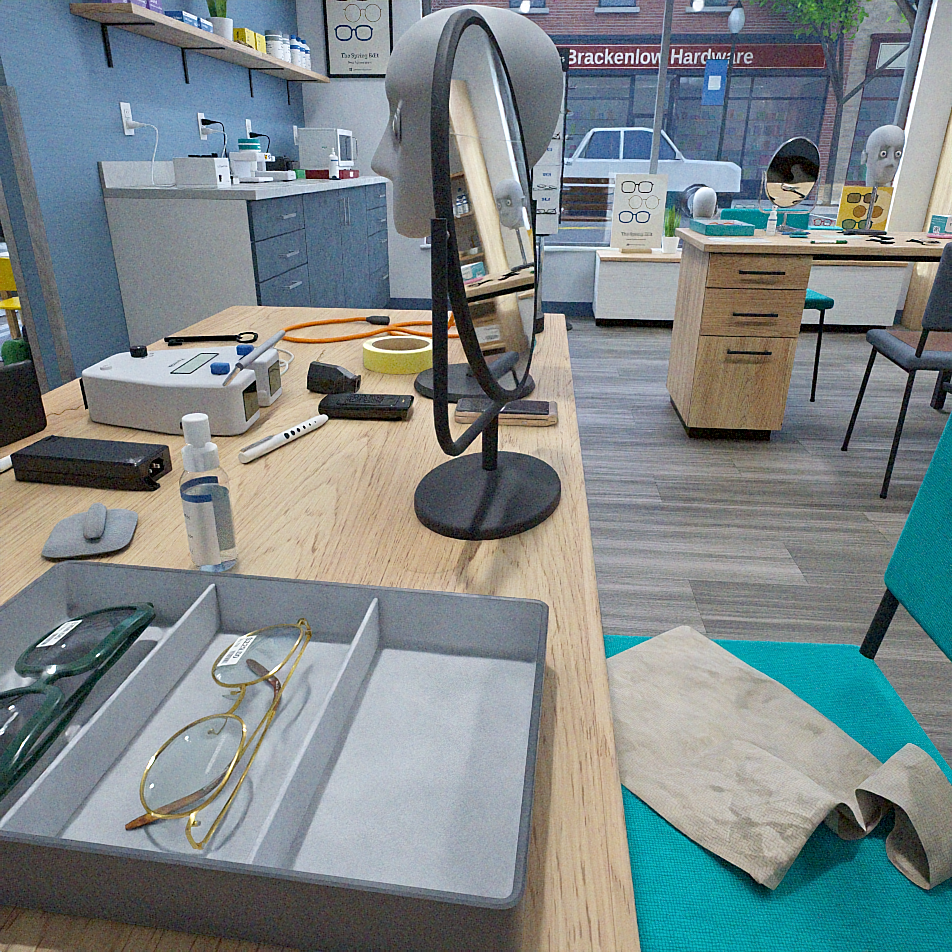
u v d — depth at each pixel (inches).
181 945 10.73
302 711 15.06
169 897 10.52
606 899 11.45
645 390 141.45
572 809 13.03
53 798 12.12
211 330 48.79
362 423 31.92
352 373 36.04
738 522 90.03
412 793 13.13
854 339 183.68
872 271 182.46
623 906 11.35
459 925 9.88
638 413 128.54
